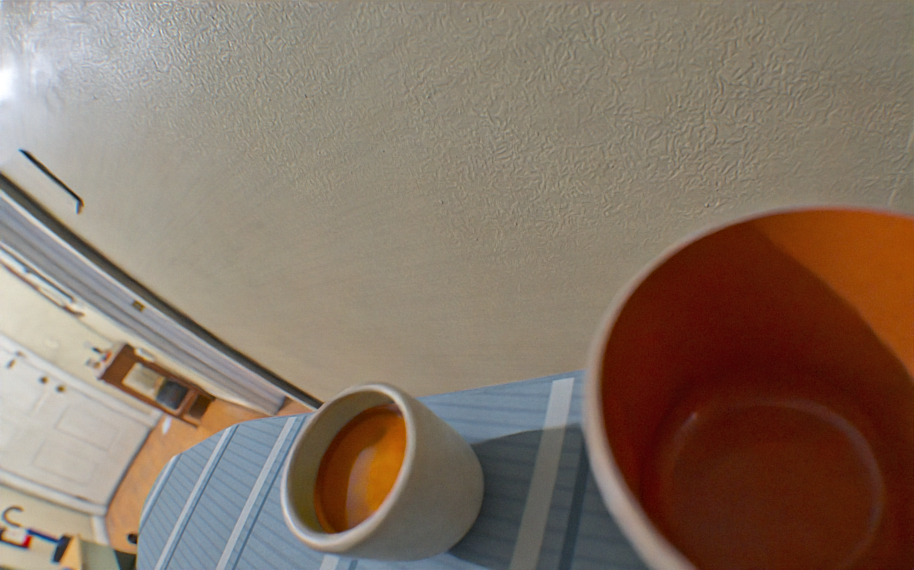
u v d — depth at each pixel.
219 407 2.240
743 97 0.117
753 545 0.079
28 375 1.855
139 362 2.479
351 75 0.158
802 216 0.057
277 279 0.386
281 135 0.203
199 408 2.418
